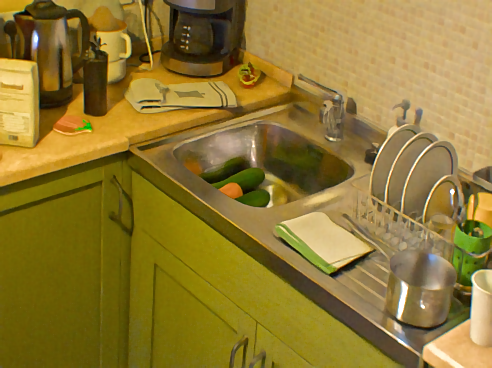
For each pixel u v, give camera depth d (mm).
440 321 1837
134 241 2495
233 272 2172
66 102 2491
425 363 1754
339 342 1934
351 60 2549
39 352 2436
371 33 2471
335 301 1884
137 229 2470
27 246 2289
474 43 2226
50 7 2420
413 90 2401
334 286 1923
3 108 2216
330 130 2540
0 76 2190
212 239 2209
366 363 1883
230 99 2577
